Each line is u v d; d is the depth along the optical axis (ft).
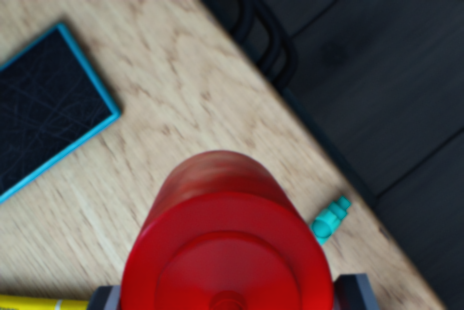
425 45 3.992
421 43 3.995
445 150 4.033
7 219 1.951
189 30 1.811
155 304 0.755
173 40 1.821
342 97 4.109
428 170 4.062
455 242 4.074
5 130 1.896
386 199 4.123
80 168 1.899
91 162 1.892
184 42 1.816
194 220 0.772
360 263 1.792
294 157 1.795
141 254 0.781
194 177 0.937
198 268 0.746
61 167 1.909
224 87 1.809
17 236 1.951
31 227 1.941
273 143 1.801
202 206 0.771
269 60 2.476
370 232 1.780
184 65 1.822
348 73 4.089
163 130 1.849
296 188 1.802
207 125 1.827
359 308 0.737
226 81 1.807
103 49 1.856
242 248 0.742
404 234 4.124
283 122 1.792
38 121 1.876
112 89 1.863
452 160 4.031
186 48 1.817
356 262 1.793
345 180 1.787
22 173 1.899
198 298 0.752
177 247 0.777
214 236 0.744
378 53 4.046
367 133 4.104
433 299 1.769
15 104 1.884
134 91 1.853
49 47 1.851
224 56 1.801
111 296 0.805
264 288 0.749
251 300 0.751
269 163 1.808
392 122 4.072
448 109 4.006
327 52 4.098
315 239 0.779
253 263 0.744
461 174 4.030
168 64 1.829
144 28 1.831
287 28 4.125
